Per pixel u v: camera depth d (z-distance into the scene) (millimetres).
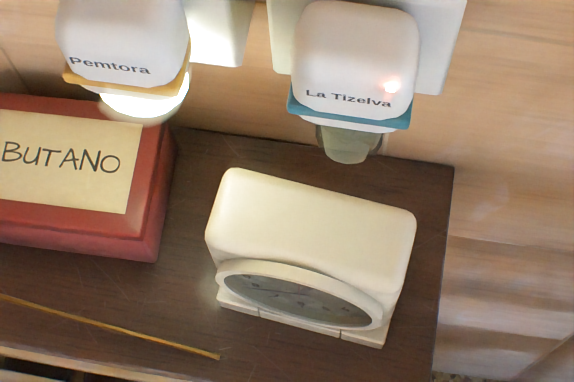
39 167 560
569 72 479
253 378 571
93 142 566
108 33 359
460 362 1266
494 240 754
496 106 530
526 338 1067
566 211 666
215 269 597
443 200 611
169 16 365
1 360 1279
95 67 377
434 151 605
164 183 596
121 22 359
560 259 772
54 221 548
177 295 592
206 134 632
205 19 407
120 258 599
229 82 560
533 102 517
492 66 487
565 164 589
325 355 576
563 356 1129
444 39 389
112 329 571
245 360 576
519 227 714
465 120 554
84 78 389
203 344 580
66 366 937
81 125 570
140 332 574
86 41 362
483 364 1255
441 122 562
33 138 568
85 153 563
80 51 366
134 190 554
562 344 1068
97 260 601
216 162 624
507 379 1334
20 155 564
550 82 492
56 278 597
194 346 579
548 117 531
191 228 608
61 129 569
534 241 740
